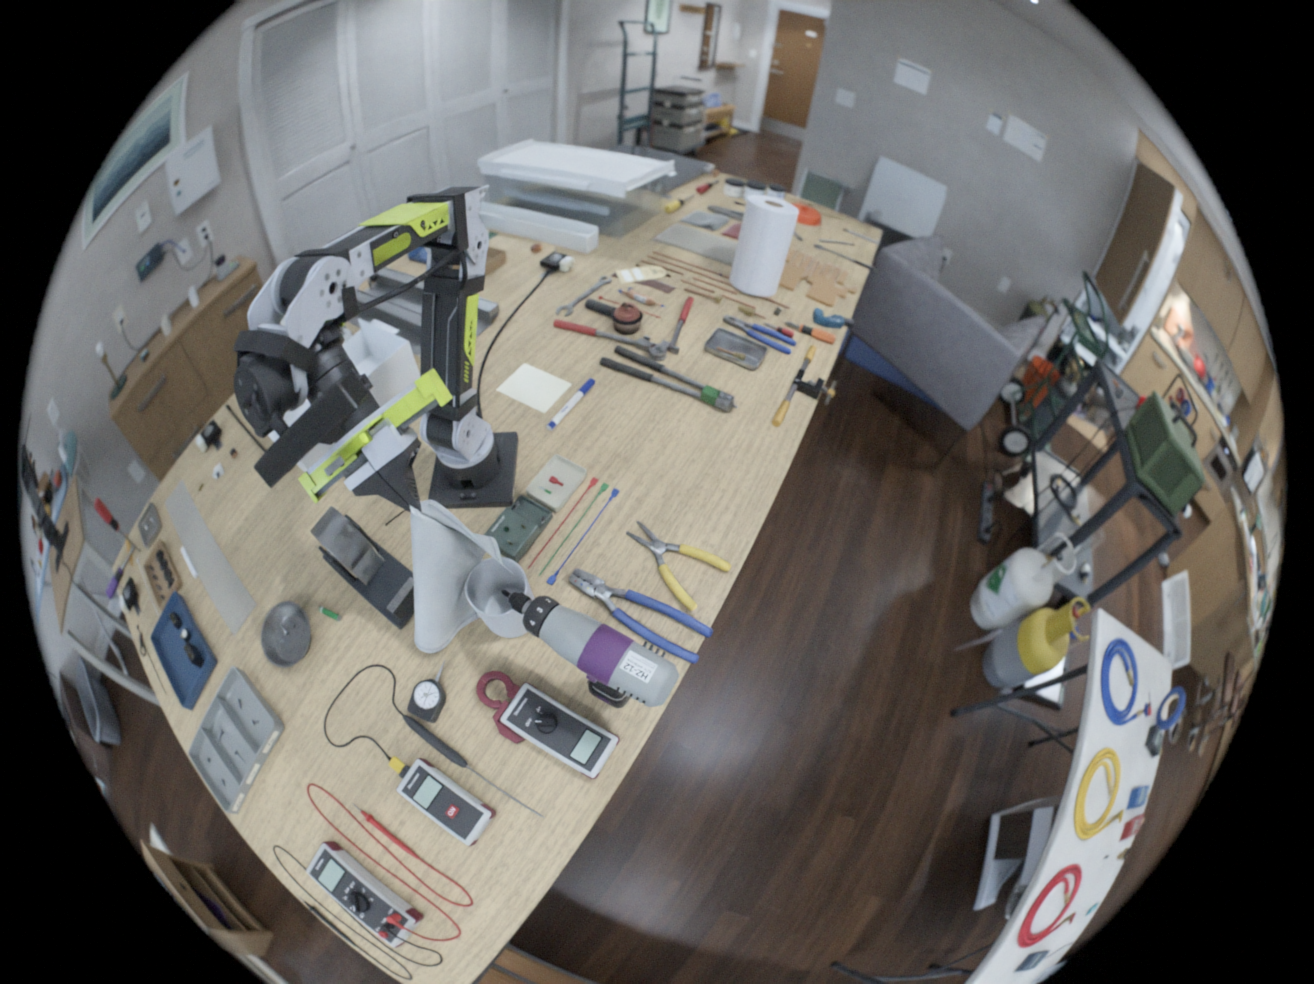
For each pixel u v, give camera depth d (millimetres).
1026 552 1302
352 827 425
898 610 1524
